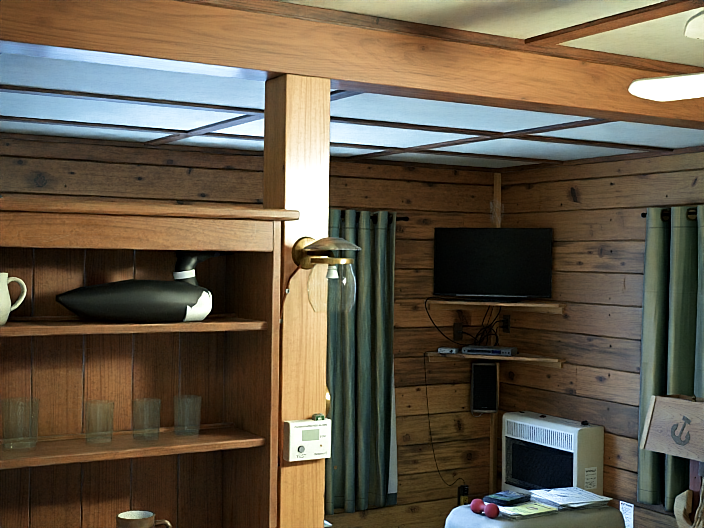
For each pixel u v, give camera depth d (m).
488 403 6.341
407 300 6.258
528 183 6.360
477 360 6.532
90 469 2.247
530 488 6.002
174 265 2.342
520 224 6.407
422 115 4.226
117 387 2.276
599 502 4.957
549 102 2.823
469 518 4.797
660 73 3.041
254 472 2.260
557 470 5.807
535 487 5.964
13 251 2.160
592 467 5.712
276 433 2.200
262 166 5.756
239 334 2.338
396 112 4.150
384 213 5.974
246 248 2.161
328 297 5.807
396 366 6.221
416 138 5.030
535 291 6.134
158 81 3.500
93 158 5.269
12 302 2.160
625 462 5.619
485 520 4.719
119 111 4.240
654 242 5.279
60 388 2.212
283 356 2.414
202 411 2.379
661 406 4.860
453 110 4.072
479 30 2.653
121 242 2.024
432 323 6.354
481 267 6.232
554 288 6.131
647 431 4.907
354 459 5.881
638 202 5.561
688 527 4.768
